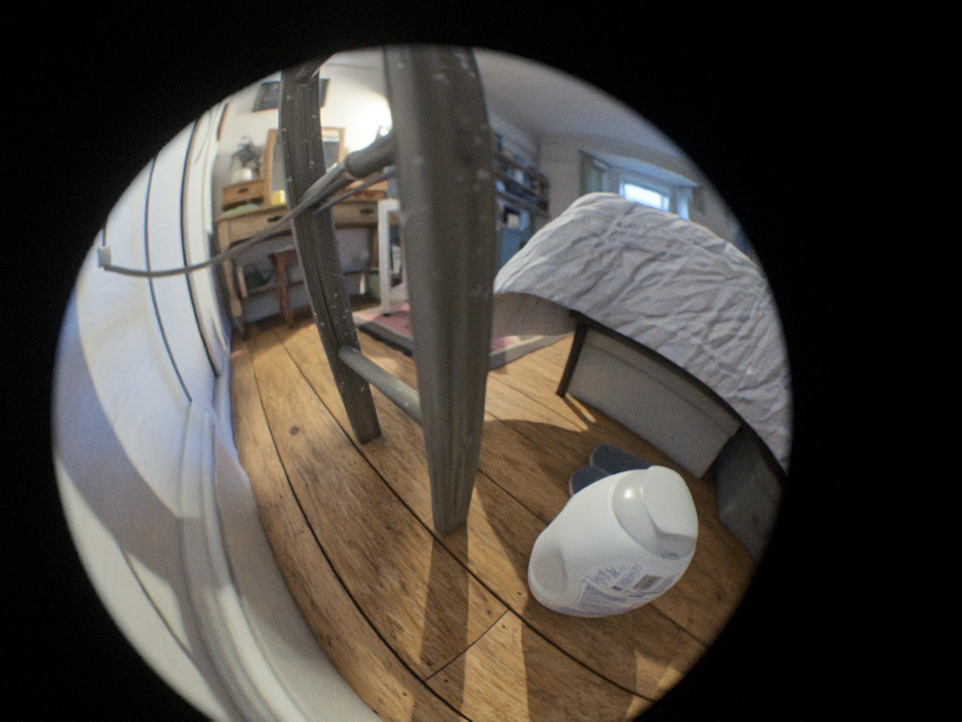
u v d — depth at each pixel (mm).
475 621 264
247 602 149
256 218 785
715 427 329
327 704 102
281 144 142
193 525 154
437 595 299
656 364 452
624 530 148
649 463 385
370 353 919
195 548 137
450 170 81
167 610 57
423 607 283
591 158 1716
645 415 530
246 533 265
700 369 251
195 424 271
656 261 254
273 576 263
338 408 645
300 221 234
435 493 290
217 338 782
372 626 269
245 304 1339
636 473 183
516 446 545
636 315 337
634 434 574
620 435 572
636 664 125
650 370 472
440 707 154
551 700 134
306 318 1364
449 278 122
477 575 323
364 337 1060
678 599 185
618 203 251
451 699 165
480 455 524
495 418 625
